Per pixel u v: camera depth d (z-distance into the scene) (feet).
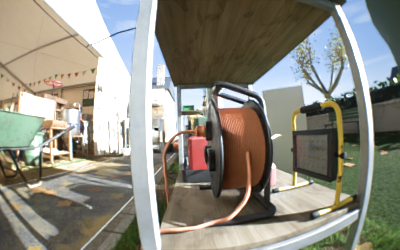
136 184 0.726
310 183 1.459
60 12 5.149
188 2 1.222
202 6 1.282
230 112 1.316
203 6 1.282
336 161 0.916
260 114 1.207
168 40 1.850
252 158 1.117
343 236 1.025
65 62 12.364
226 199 1.481
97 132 9.696
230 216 0.904
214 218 1.111
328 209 0.810
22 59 10.173
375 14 0.210
